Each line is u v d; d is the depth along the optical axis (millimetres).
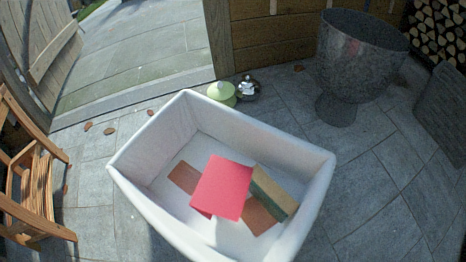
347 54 382
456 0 442
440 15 592
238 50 752
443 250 194
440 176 399
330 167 325
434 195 359
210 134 574
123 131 627
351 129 604
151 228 386
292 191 447
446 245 201
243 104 711
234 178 391
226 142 547
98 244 309
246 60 800
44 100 598
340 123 602
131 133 621
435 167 431
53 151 418
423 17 730
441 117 463
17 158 269
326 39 423
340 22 546
